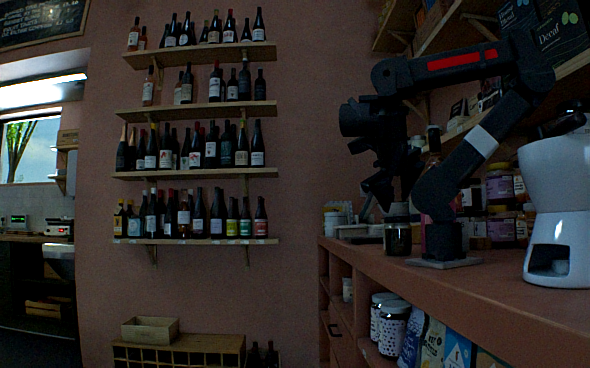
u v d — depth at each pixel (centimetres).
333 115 210.5
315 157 207.7
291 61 213.8
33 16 215.0
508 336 22.6
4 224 296.2
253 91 211.3
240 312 197.5
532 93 44.0
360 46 215.9
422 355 54.9
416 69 52.5
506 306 23.5
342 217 166.9
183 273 199.3
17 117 324.0
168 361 170.4
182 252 200.5
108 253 199.4
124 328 170.5
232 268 200.1
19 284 245.7
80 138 206.6
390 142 55.8
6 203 298.5
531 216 54.0
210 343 177.6
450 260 47.9
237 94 204.3
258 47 194.1
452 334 45.6
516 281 31.9
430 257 50.7
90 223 201.1
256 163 185.4
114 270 198.4
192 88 193.5
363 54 215.3
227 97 203.5
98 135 207.0
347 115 56.6
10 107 303.2
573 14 48.7
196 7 217.4
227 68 212.7
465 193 83.2
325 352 191.3
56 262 201.9
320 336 192.3
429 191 49.0
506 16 71.0
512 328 22.2
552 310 20.2
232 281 199.4
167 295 197.6
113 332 194.2
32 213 298.2
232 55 202.7
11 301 235.5
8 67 218.9
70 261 201.8
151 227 181.2
